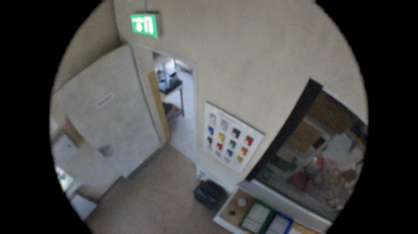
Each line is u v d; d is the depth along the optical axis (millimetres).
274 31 490
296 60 509
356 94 391
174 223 1963
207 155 1601
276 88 653
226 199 2256
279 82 624
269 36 517
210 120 1106
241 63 686
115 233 1681
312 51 441
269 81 654
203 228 1946
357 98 395
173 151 2752
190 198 2240
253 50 604
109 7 901
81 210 1489
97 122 1309
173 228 1910
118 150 1764
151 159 2548
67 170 1242
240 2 481
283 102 673
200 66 861
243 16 521
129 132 1797
